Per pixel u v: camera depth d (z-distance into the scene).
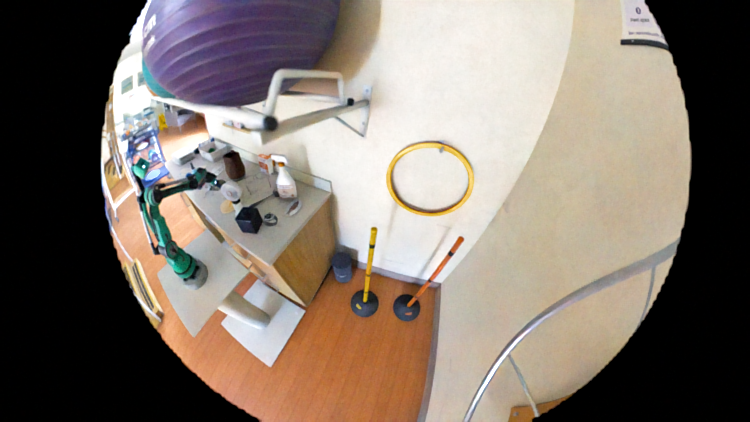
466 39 0.486
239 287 0.813
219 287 0.345
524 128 0.568
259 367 0.377
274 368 0.422
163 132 2.298
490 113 0.580
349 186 0.898
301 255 0.722
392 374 0.584
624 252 0.131
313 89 0.693
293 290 0.667
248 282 0.882
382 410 0.334
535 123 0.547
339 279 1.104
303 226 0.702
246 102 0.346
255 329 0.600
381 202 0.897
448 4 0.441
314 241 0.845
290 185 0.759
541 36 0.402
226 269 0.419
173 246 0.238
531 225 0.492
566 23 0.340
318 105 0.723
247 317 0.511
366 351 0.710
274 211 0.704
